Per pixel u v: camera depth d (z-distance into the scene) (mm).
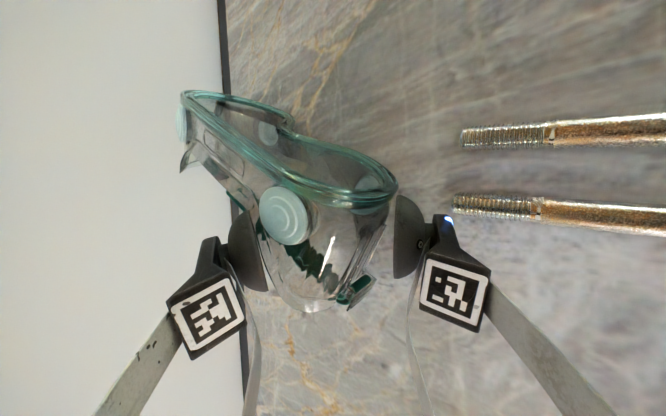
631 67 89
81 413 179
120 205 198
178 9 235
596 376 99
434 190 135
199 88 250
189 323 76
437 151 132
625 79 90
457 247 82
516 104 110
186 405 235
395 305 154
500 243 117
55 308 170
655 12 85
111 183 194
